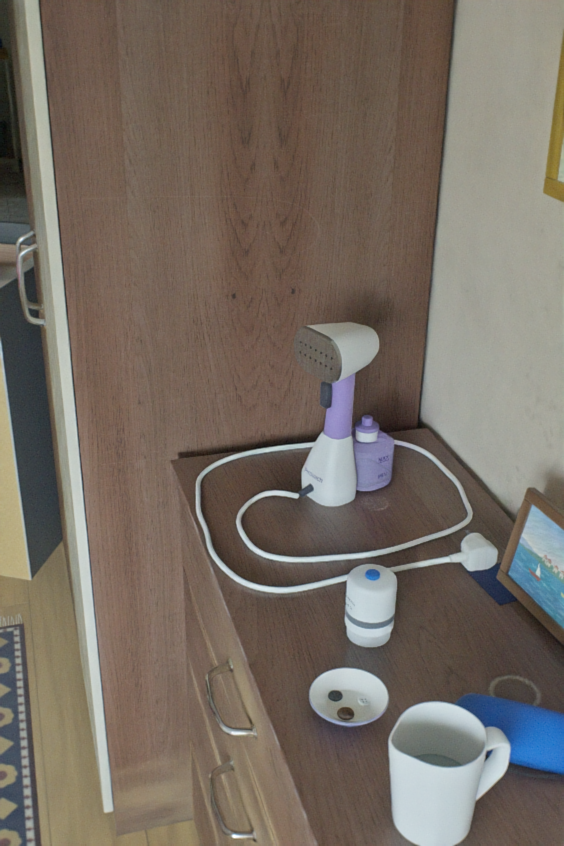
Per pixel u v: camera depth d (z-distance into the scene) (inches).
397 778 34.82
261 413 64.13
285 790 41.80
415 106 57.69
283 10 53.10
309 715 41.65
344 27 54.44
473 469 61.84
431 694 42.92
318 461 56.90
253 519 55.66
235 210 57.43
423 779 33.95
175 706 73.45
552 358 51.08
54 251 55.54
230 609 48.16
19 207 257.62
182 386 61.60
